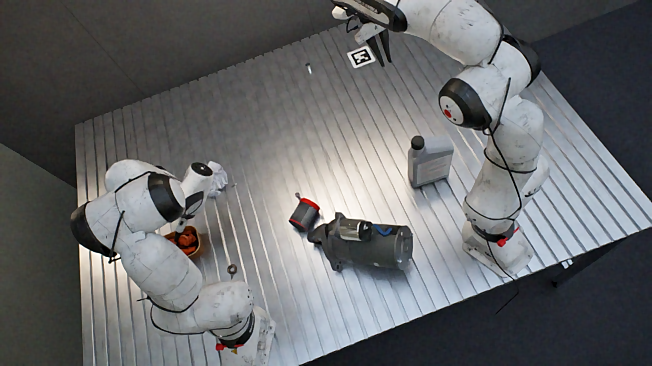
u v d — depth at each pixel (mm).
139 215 819
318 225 1463
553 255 1305
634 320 1986
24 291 1821
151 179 843
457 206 1414
